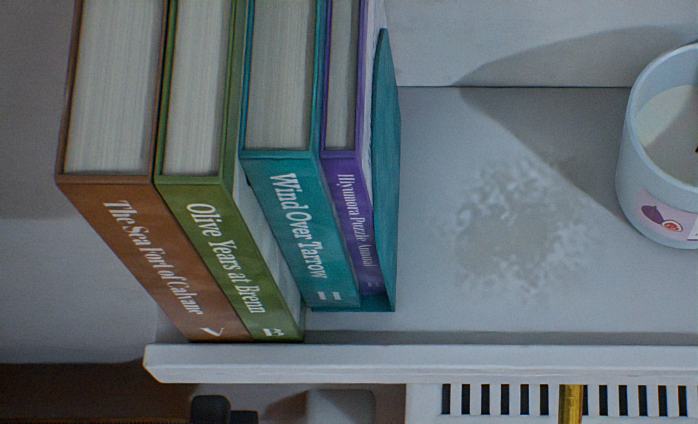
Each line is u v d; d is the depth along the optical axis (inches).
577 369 23.18
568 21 23.16
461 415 40.54
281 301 21.22
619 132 25.20
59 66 25.08
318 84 17.85
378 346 23.28
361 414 50.35
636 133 21.74
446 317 23.95
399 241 24.46
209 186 16.43
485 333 23.84
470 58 24.51
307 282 22.49
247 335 23.12
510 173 24.92
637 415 40.46
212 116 16.82
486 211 24.66
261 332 22.93
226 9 17.35
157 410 54.43
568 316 23.94
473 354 23.22
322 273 22.01
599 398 40.95
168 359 23.23
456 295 24.09
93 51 17.14
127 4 17.38
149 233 18.11
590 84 25.50
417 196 24.77
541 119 25.31
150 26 17.26
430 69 24.95
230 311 21.70
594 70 24.94
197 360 23.22
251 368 23.23
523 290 24.12
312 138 17.44
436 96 25.49
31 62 24.94
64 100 16.77
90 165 16.59
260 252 19.18
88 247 34.98
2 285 38.20
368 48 19.35
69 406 53.66
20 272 37.05
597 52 24.25
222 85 16.97
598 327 23.87
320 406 50.44
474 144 25.13
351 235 20.89
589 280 24.18
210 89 16.95
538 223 24.55
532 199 24.74
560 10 22.80
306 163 17.50
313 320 23.94
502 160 25.02
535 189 24.81
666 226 23.24
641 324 23.88
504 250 24.36
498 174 24.89
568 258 24.33
